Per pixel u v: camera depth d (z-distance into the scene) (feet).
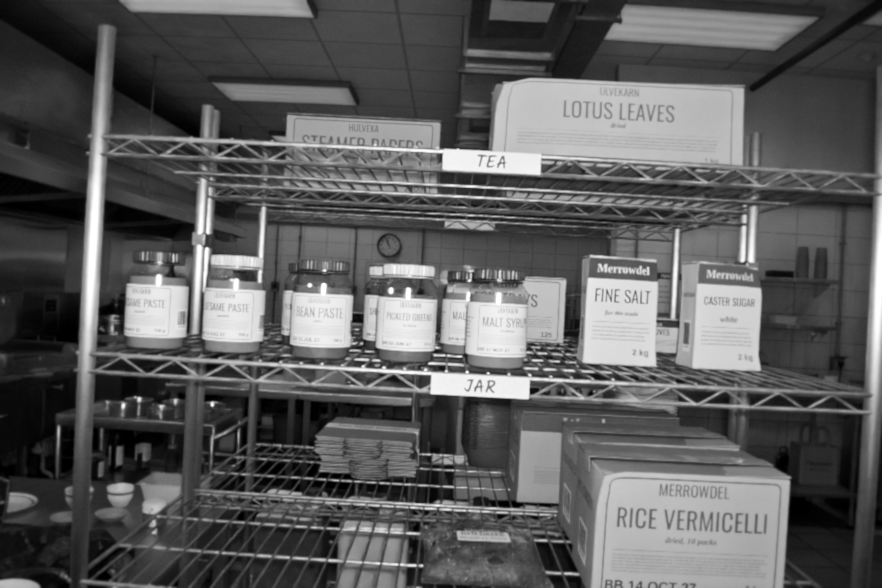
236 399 28.547
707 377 3.765
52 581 4.529
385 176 5.392
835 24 14.198
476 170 3.386
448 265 31.121
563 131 3.703
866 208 17.465
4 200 15.769
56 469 10.313
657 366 4.439
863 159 17.474
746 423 4.894
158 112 25.296
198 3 14.573
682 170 3.679
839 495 15.235
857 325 17.450
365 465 5.555
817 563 13.131
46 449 16.139
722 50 16.168
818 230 17.479
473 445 6.128
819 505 17.127
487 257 31.100
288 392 13.950
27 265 18.861
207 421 10.595
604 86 3.702
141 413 11.164
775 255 17.491
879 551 13.888
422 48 17.269
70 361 16.303
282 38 17.020
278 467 15.537
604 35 13.769
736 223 4.959
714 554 3.521
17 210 17.809
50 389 14.682
